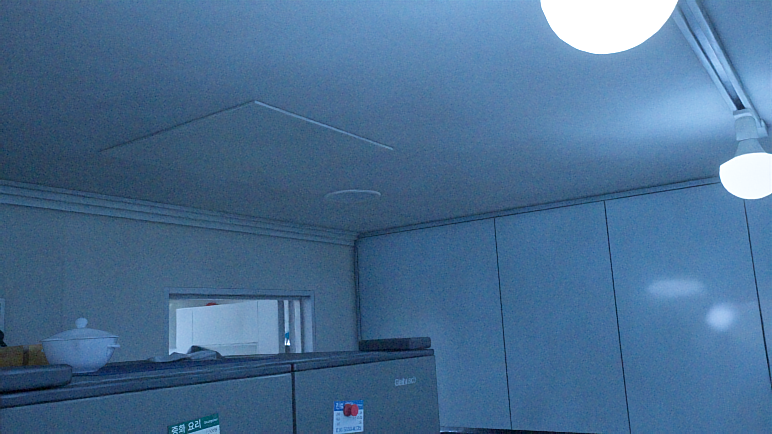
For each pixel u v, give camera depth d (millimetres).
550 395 2297
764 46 1083
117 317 1902
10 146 1391
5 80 1054
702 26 948
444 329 2561
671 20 966
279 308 2634
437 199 2201
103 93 1126
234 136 1379
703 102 1347
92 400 799
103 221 1906
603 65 1120
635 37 549
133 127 1308
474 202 2290
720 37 1036
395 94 1201
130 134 1351
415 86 1167
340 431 1160
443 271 2590
